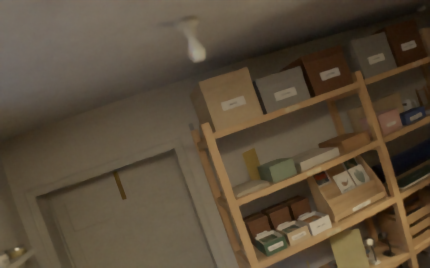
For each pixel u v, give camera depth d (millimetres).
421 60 2090
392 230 2194
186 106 2265
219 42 1667
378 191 2077
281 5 1402
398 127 2054
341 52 1999
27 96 1371
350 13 1962
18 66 1031
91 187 2357
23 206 2028
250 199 1809
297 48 2440
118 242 2368
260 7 1342
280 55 2412
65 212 2310
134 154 2159
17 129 1885
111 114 2176
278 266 2283
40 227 2019
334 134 2435
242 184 2222
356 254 2003
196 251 2447
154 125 2219
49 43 965
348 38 2526
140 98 2217
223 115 1840
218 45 1718
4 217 1788
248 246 1786
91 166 2127
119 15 970
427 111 2286
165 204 2438
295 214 2100
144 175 2441
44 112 1753
